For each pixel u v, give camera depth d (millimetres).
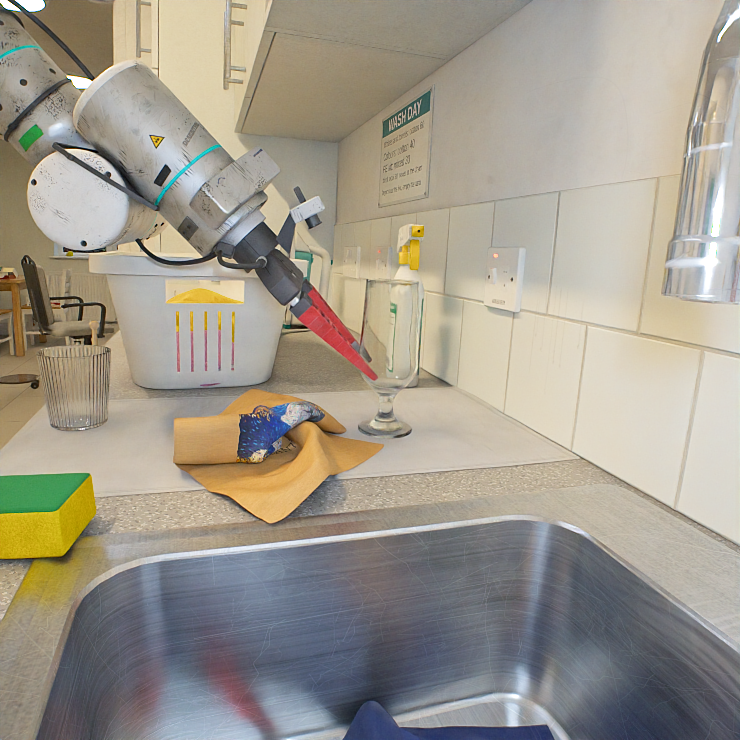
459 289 877
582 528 433
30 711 234
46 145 589
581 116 595
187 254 1136
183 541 387
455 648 452
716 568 378
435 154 976
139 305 747
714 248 152
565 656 437
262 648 398
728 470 422
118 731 349
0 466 493
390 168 1197
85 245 536
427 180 1004
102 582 340
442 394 849
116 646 350
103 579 341
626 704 372
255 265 511
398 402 791
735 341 415
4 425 3183
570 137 615
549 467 567
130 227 563
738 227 150
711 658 312
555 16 631
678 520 447
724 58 146
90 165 510
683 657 331
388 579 423
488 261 769
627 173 533
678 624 337
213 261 740
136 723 365
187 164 518
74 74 4139
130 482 483
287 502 431
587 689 410
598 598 407
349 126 1417
